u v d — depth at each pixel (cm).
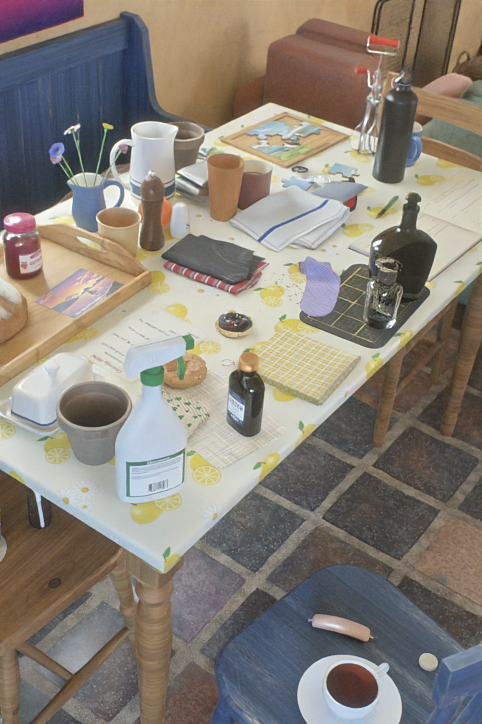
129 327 174.6
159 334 173.5
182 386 159.7
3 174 254.2
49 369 150.7
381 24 374.5
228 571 227.6
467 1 469.6
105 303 175.8
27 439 148.5
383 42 225.7
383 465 261.4
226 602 220.3
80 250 192.8
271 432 153.2
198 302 183.0
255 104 318.4
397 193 226.4
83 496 139.3
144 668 161.3
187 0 292.1
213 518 138.5
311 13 354.3
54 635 210.2
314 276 191.6
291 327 178.1
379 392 287.6
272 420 155.6
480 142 274.3
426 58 427.6
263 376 163.4
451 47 440.7
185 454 137.8
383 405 258.0
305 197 215.9
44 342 164.2
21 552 170.1
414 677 154.4
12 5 232.5
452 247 204.8
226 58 321.1
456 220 215.5
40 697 197.5
